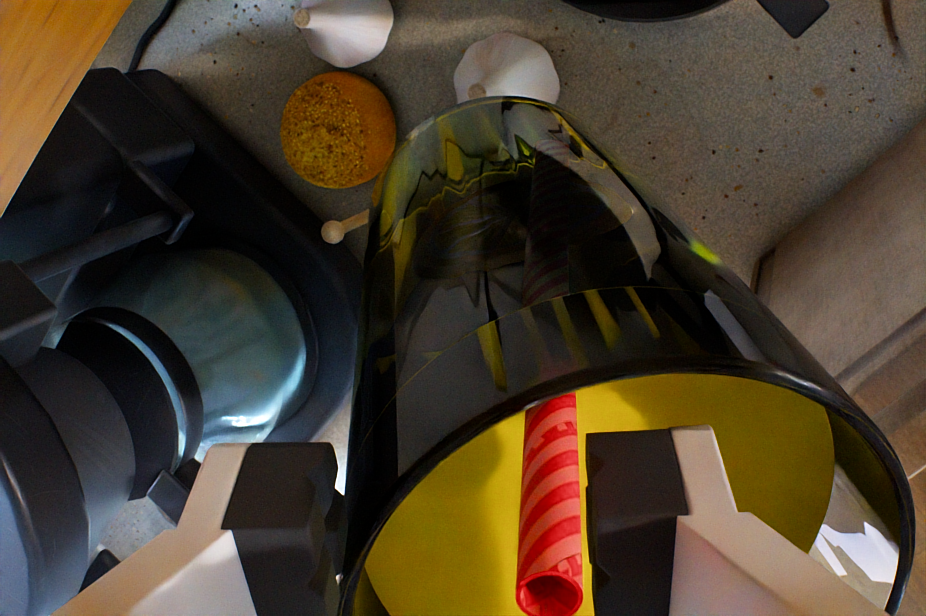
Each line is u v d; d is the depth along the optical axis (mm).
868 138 498
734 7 502
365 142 569
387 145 578
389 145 579
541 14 540
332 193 619
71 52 92
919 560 1483
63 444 371
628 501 98
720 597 92
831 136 505
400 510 139
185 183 604
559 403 108
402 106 585
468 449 135
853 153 503
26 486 347
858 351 278
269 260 596
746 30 504
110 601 88
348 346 598
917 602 1505
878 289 311
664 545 98
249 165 608
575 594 84
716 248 546
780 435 140
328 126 567
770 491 144
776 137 516
